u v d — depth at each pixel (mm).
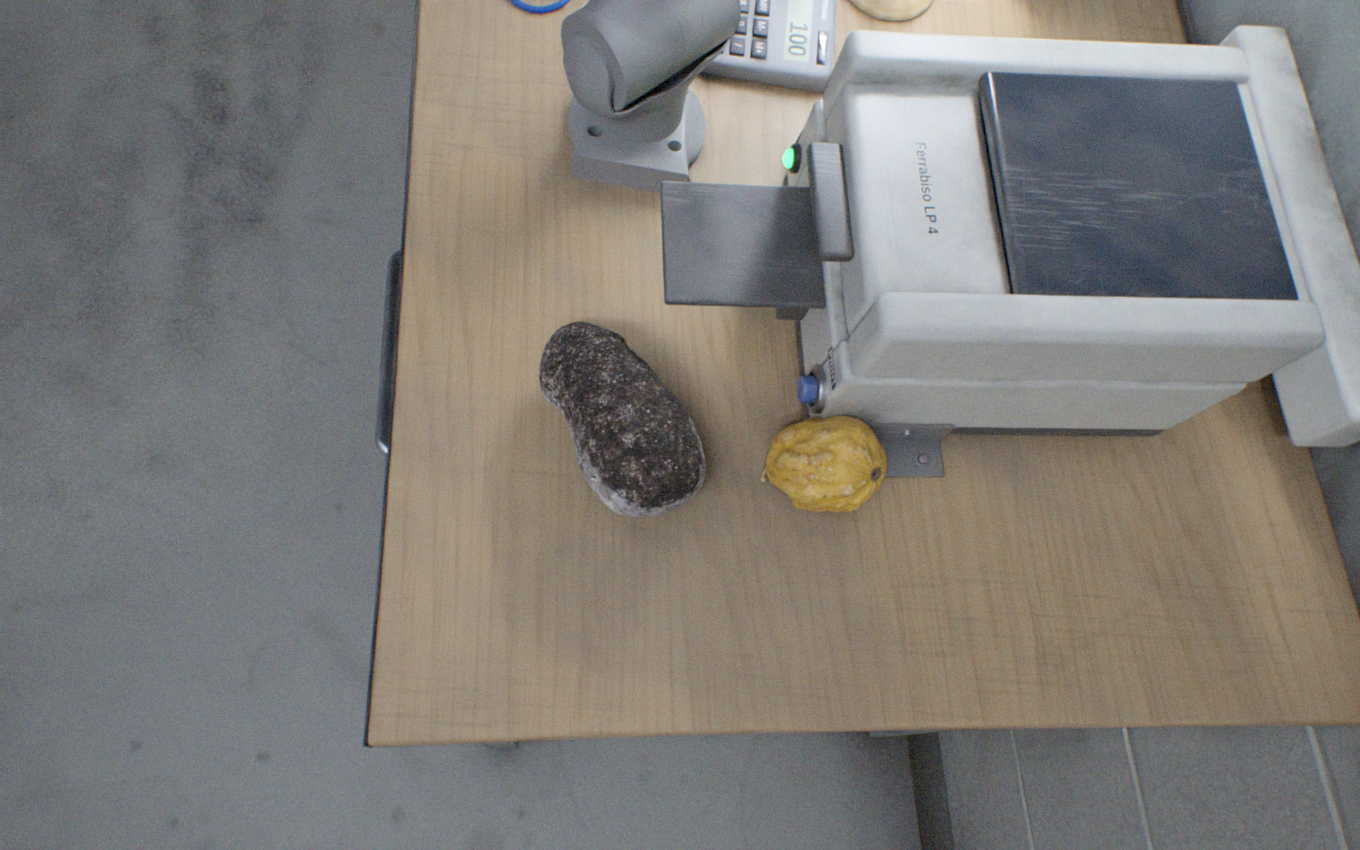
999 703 612
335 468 1540
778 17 768
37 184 1649
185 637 1425
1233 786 813
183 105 1739
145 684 1396
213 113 1741
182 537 1474
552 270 681
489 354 652
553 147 718
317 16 1844
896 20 803
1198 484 686
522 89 733
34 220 1625
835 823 1447
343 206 1709
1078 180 562
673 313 682
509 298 669
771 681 598
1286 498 691
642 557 616
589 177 709
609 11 594
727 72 755
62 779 1343
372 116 1783
